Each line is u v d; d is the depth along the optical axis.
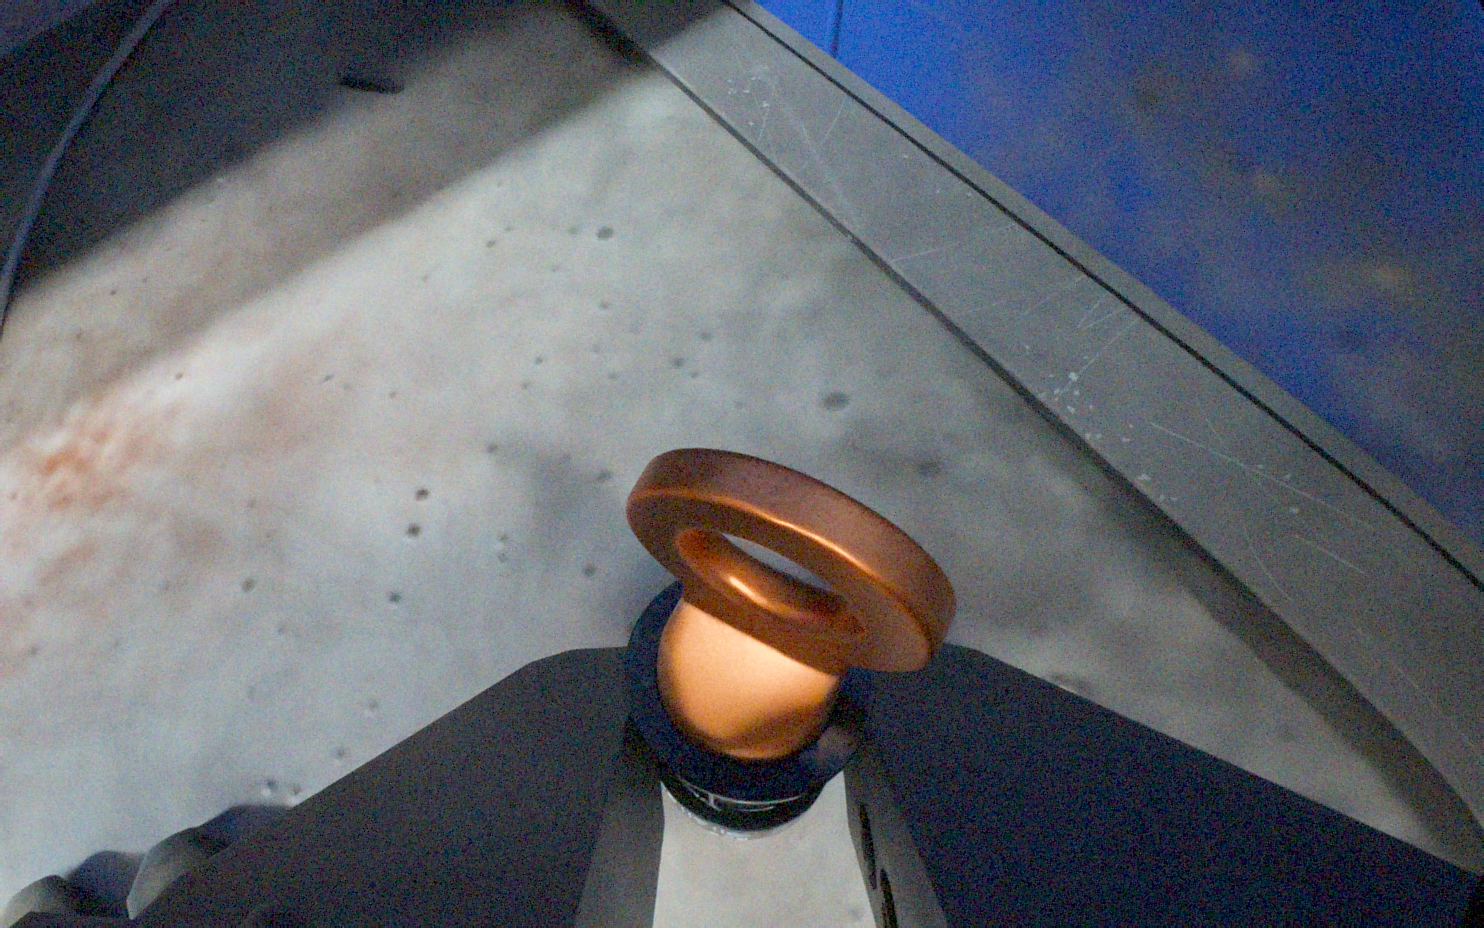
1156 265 0.136
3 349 0.236
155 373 0.214
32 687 0.179
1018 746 0.072
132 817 0.159
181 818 0.156
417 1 0.260
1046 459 0.142
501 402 0.180
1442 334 0.101
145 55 0.291
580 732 0.087
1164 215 0.130
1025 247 0.150
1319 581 0.113
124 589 0.185
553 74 0.225
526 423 0.176
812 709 0.076
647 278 0.184
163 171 0.255
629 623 0.150
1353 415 0.118
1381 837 0.053
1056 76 0.135
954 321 0.148
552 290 0.190
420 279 0.203
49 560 0.194
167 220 0.243
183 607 0.178
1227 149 0.115
